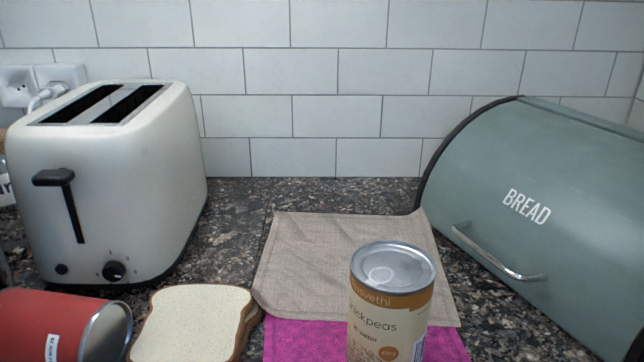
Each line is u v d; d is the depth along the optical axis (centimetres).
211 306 45.3
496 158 56.1
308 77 70.9
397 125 74.8
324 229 63.3
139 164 45.6
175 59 69.3
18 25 66.5
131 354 39.6
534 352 43.4
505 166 54.6
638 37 68.8
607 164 47.4
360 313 37.0
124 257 48.3
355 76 71.0
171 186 52.0
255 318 46.0
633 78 71.7
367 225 64.3
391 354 37.4
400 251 39.8
